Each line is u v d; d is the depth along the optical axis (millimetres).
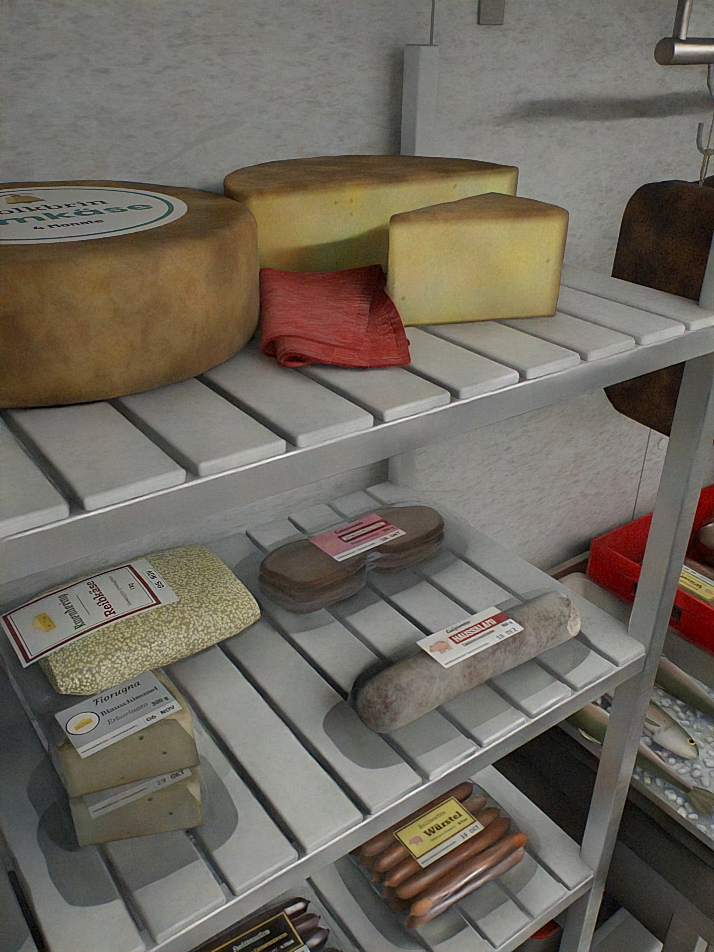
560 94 1125
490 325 667
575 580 1506
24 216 575
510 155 1116
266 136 900
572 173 1199
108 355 505
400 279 639
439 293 653
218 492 465
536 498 1469
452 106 1029
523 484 1429
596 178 1233
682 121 1296
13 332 481
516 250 652
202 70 832
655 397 1039
